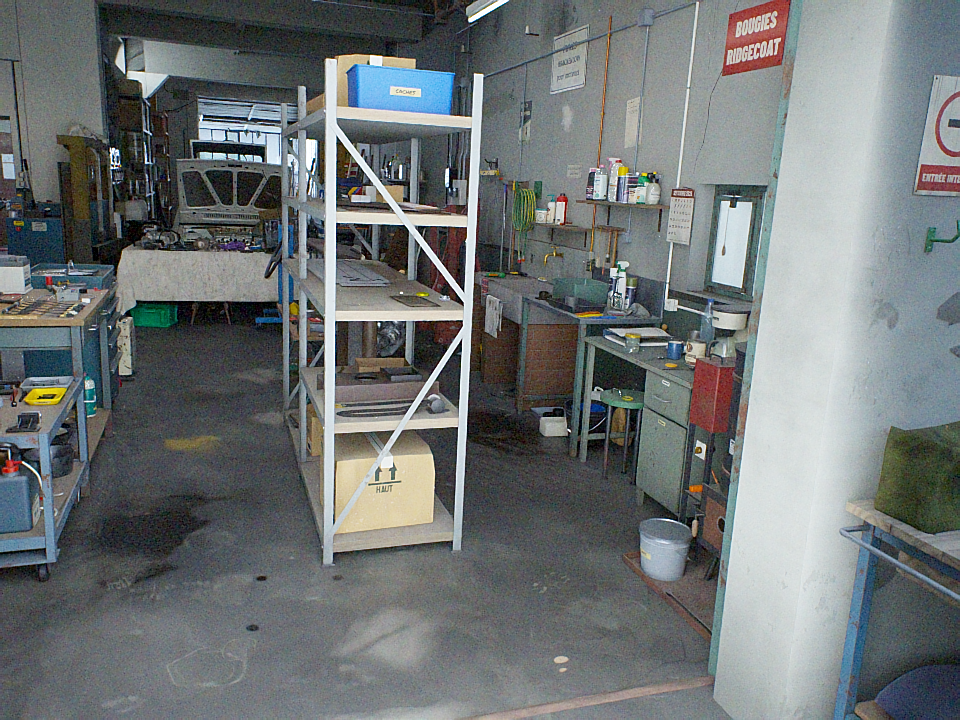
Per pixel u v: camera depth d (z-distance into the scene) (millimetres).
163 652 2650
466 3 6568
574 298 4982
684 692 2572
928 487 1929
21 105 8768
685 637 2887
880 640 2301
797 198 2130
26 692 2432
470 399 5916
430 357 7273
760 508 2303
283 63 13632
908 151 1946
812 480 2101
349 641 2755
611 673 2649
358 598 3037
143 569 3186
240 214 10372
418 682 2550
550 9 6210
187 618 2853
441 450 4755
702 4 4314
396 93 3063
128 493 3916
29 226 8012
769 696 2292
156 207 13739
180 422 5046
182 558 3288
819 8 2046
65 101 8887
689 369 3807
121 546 3370
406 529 3423
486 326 5967
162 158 14723
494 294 5994
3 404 3264
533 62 6555
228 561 3279
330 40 11689
